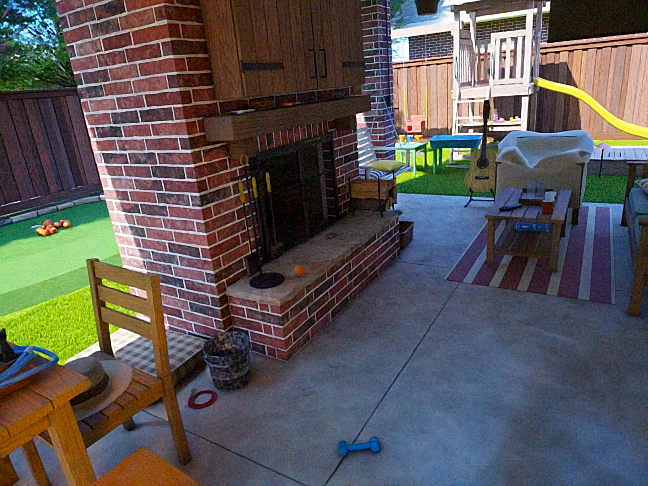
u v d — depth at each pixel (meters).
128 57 2.274
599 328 2.573
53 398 1.192
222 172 2.482
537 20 7.562
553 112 8.766
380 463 1.806
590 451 1.765
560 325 2.640
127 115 2.430
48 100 7.347
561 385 2.146
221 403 2.245
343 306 3.065
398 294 3.208
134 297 1.745
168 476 0.615
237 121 2.249
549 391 2.114
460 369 2.334
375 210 3.594
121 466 0.639
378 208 3.572
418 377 2.303
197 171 2.321
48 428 1.278
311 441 1.952
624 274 3.186
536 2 7.553
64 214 5.946
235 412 2.173
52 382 1.263
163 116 2.288
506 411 2.017
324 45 2.833
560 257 3.555
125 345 2.659
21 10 6.322
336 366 2.456
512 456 1.778
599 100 8.296
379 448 1.852
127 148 2.525
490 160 4.989
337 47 2.971
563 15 4.407
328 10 2.831
